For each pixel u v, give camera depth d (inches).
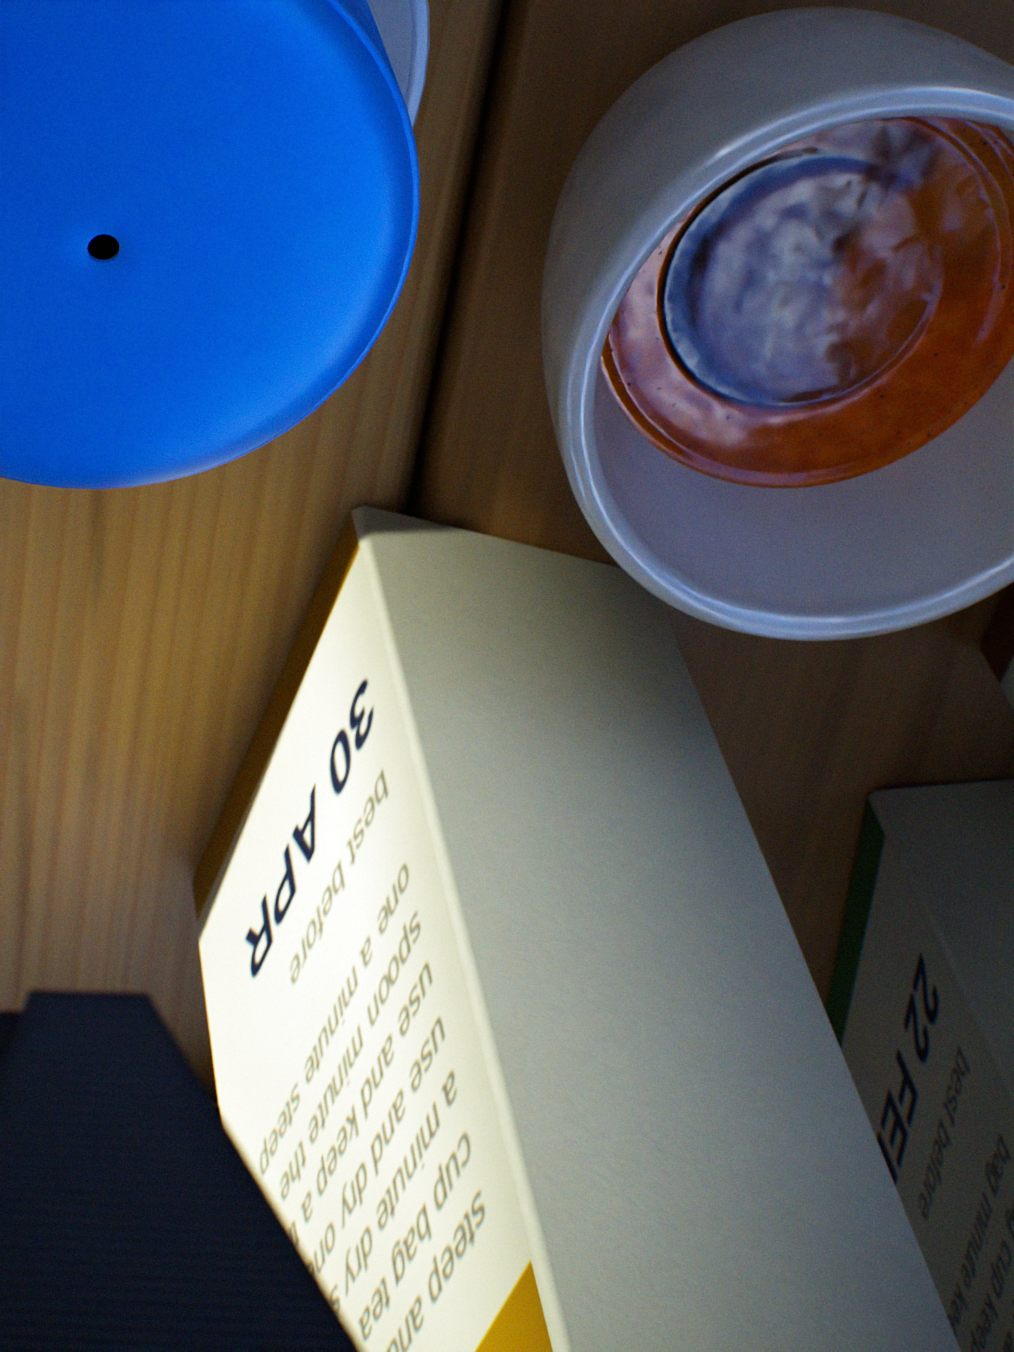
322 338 5.68
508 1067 8.21
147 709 11.65
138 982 12.65
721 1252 7.82
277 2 5.25
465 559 11.04
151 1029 2.32
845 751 12.48
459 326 10.80
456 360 10.88
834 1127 8.58
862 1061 12.89
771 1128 8.45
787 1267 7.87
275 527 11.17
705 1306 7.58
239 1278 1.99
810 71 8.49
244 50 5.25
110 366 5.61
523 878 9.16
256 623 11.46
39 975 12.52
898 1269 8.06
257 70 5.27
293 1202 9.74
